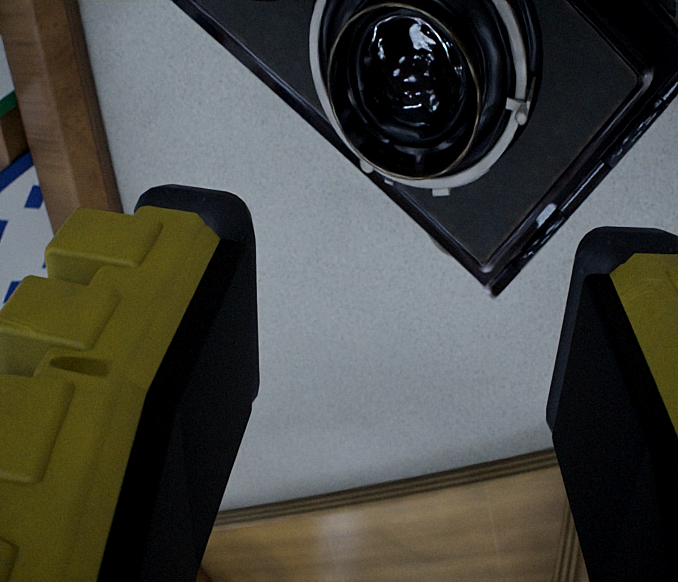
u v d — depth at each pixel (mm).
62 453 55
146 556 53
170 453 60
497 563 371
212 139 313
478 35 157
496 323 310
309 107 191
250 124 302
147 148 328
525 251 197
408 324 327
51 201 333
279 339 360
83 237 75
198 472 70
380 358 343
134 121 322
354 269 322
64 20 294
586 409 76
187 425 66
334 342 348
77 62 305
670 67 158
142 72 307
